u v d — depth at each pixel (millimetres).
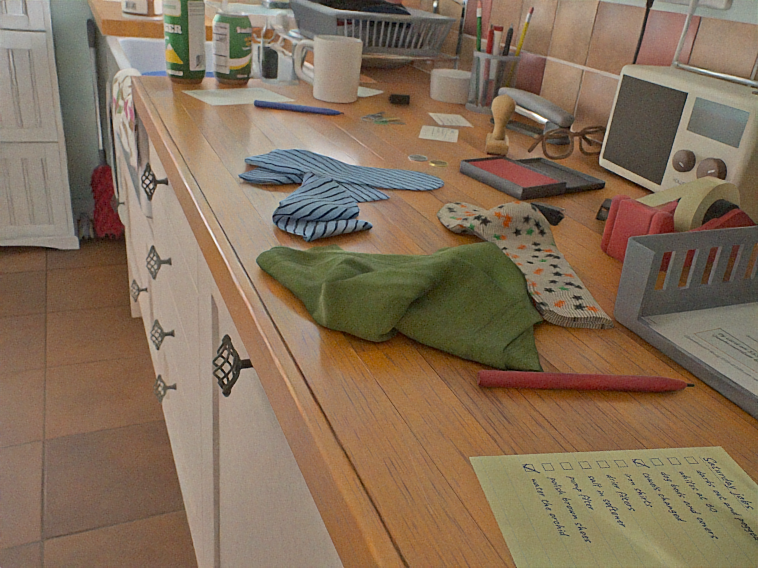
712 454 374
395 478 332
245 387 669
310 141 892
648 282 474
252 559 717
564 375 414
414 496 322
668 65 918
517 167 823
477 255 507
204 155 787
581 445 370
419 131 1006
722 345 479
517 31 1220
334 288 442
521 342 447
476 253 508
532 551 299
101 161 2714
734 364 456
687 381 441
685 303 538
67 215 2612
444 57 1356
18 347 2027
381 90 1275
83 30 2647
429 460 347
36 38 2320
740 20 825
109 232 2723
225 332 742
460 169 823
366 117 1037
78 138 2809
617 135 865
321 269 523
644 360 460
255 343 463
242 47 1153
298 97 1142
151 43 1867
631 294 488
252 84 1203
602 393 419
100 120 2692
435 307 463
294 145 866
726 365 454
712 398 426
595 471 351
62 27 2615
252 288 499
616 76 1012
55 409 1788
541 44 1156
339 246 585
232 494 796
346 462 339
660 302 527
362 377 408
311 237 582
